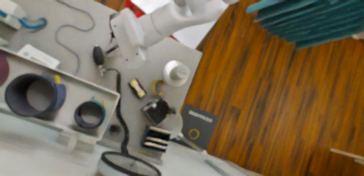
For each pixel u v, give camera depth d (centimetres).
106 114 71.2
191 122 204.8
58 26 95.7
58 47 95.4
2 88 63.4
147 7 118.4
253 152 222.2
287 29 193.1
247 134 221.1
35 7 93.5
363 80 270.5
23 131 72.3
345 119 259.3
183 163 124.8
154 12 54.6
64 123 67.6
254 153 222.5
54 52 94.8
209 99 211.1
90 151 77.4
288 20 179.6
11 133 65.6
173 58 109.7
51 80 57.6
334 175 251.1
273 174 227.8
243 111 220.9
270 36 233.8
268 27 200.1
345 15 146.1
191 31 124.9
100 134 70.3
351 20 154.6
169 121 107.8
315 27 173.8
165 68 107.7
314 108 246.7
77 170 58.5
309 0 151.4
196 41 125.5
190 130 204.2
